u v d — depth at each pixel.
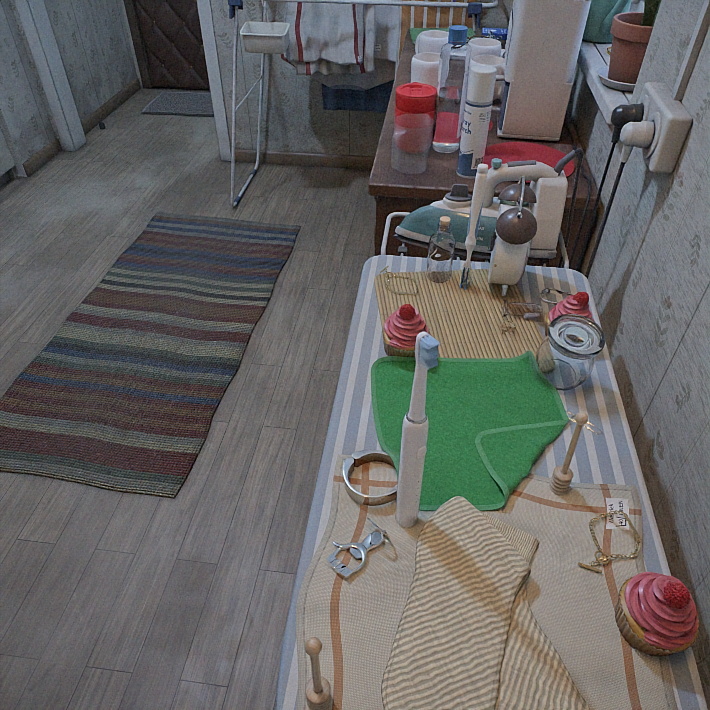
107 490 1.666
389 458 0.658
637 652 0.516
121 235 2.687
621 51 1.081
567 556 0.583
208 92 4.096
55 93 3.150
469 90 1.101
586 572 0.571
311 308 2.290
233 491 1.665
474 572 0.555
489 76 1.072
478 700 0.479
